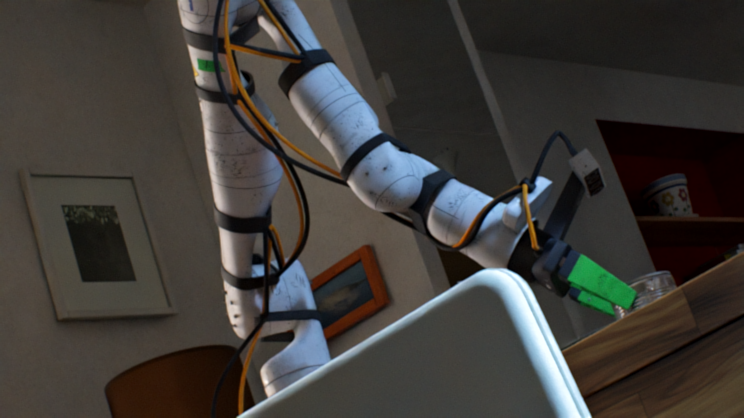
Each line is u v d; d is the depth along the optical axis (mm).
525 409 1208
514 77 5556
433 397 1263
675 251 6221
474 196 1814
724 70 6487
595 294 1730
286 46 1911
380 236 3806
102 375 3751
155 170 4182
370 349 1300
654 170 6397
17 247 3755
